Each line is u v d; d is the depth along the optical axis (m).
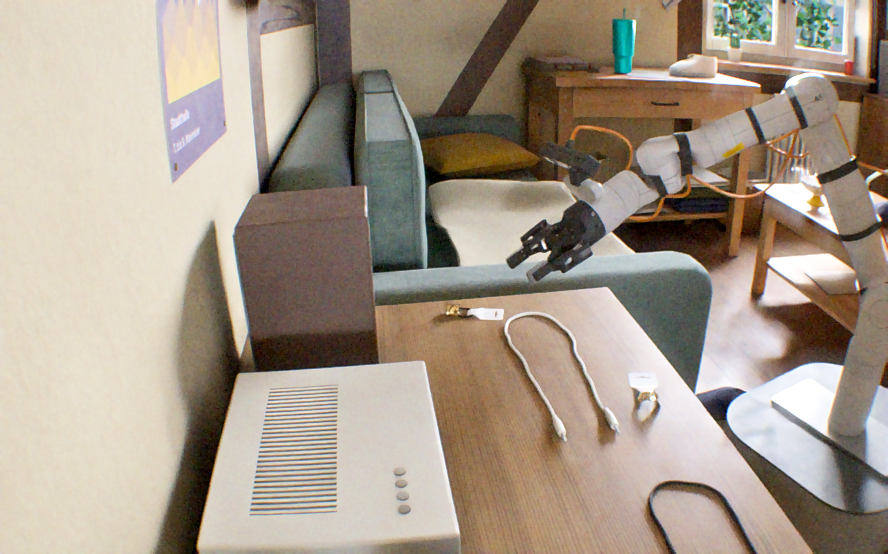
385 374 0.681
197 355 0.679
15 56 0.287
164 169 0.599
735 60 2.992
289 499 0.498
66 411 0.345
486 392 0.819
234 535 0.454
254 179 1.122
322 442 0.572
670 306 1.218
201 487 0.620
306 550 0.451
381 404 0.630
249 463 0.539
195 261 0.705
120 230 0.474
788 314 2.297
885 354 1.035
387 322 1.001
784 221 2.237
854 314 1.959
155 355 0.538
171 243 0.616
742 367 1.970
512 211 1.937
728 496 0.611
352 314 0.791
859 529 0.945
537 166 3.034
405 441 0.575
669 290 1.210
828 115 0.960
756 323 2.243
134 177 0.510
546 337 0.949
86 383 0.383
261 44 1.216
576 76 2.408
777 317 2.279
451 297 1.158
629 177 1.053
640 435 0.723
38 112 0.325
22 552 0.252
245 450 0.556
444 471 0.536
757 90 2.513
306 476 0.527
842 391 1.117
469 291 1.168
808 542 1.015
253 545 0.446
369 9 2.684
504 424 0.755
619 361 0.879
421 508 0.492
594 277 1.207
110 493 0.391
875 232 1.010
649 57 2.955
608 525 0.590
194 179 0.715
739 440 1.175
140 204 0.525
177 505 0.533
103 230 0.437
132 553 0.404
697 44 2.957
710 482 0.635
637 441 0.713
